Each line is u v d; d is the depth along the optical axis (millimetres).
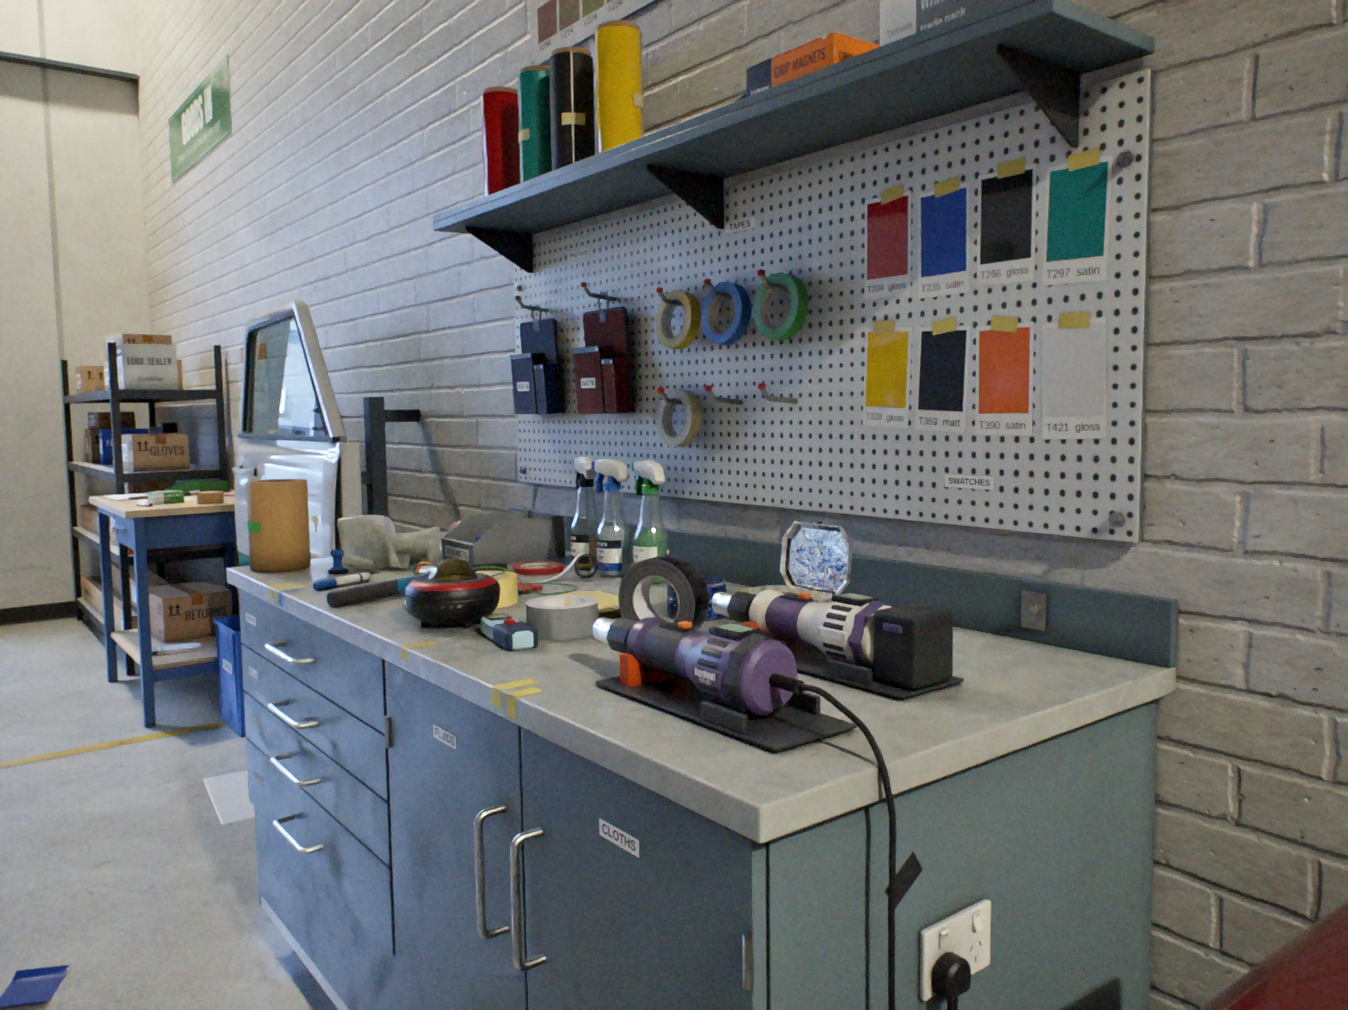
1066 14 1181
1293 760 1229
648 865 1040
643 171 1915
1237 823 1286
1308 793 1218
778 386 1884
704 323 1962
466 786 1378
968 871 1108
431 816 1480
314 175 3866
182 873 2755
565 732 1138
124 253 6374
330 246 3774
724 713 1072
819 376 1799
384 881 1657
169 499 4245
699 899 974
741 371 1963
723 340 1915
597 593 1783
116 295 6360
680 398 2044
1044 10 1172
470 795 1370
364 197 3480
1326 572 1189
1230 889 1298
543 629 1536
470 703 1352
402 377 3313
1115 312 1358
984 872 1126
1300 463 1204
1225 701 1289
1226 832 1298
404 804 1560
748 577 1974
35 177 6063
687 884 988
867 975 1013
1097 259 1373
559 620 1530
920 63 1333
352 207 3574
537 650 1467
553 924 1207
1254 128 1222
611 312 2244
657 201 2169
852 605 1295
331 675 1807
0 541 6060
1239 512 1262
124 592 4833
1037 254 1444
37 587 6189
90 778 3490
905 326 1640
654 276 2167
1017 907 1170
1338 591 1180
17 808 3230
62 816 3160
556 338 2446
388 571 2221
